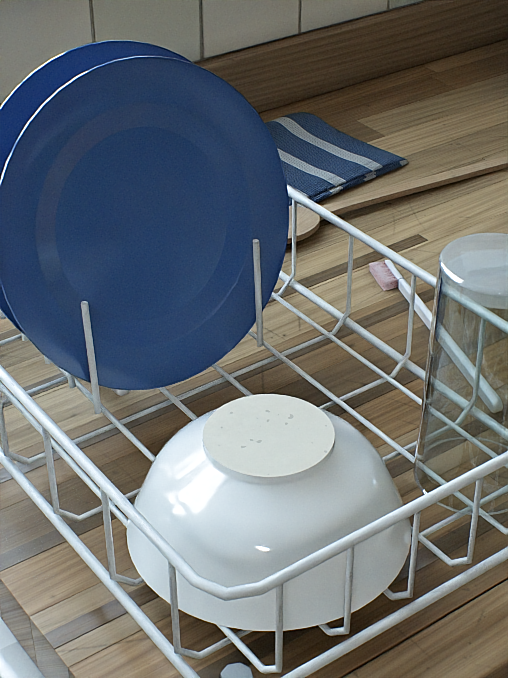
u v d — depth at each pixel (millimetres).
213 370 822
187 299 772
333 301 891
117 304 746
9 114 709
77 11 1015
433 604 646
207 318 776
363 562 611
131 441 725
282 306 886
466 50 1290
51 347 717
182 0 1072
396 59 1236
